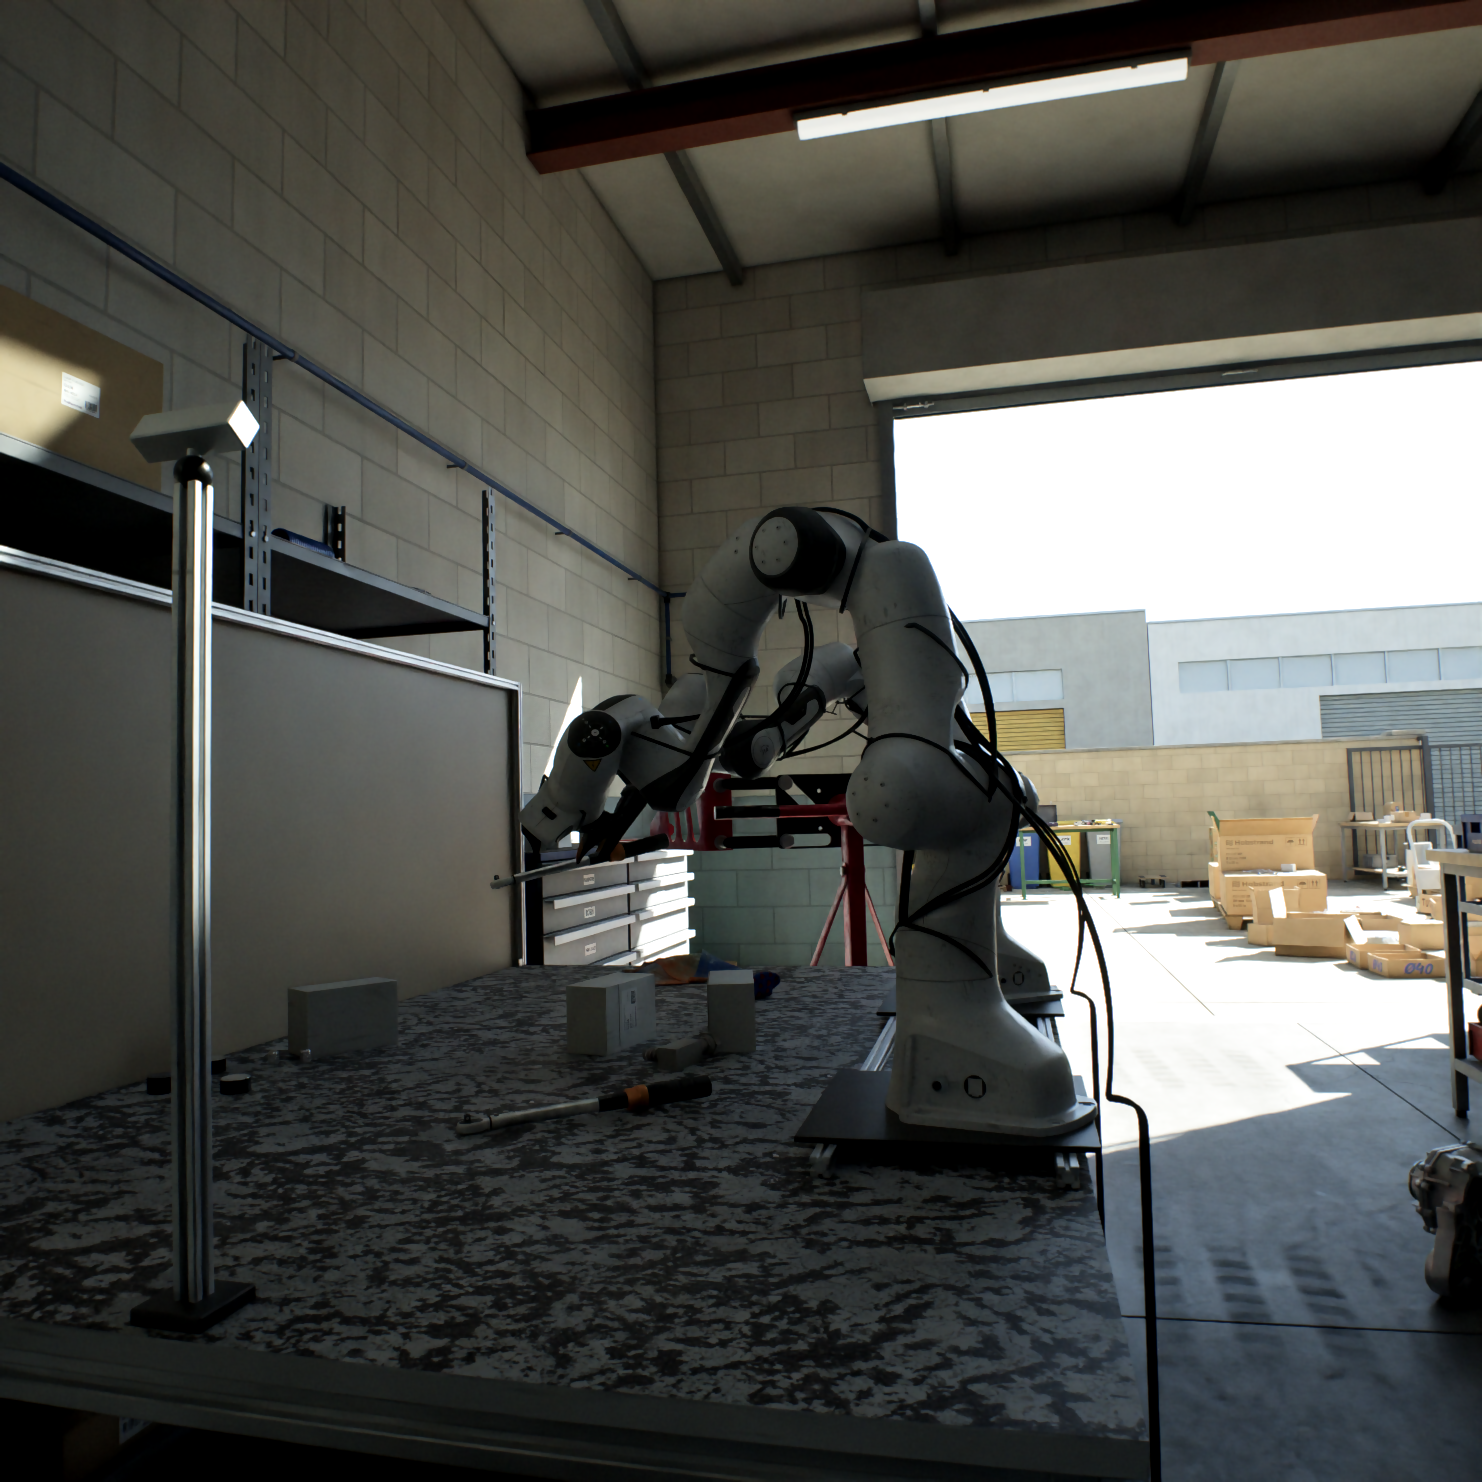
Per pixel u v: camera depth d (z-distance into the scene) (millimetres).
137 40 2441
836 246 6017
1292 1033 5087
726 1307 768
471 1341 724
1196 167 5147
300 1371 706
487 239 4213
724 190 5442
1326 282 5117
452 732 2444
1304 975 6790
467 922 2472
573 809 1520
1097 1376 654
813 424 6076
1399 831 14748
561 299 4943
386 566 3417
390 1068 1570
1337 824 14597
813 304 6116
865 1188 1009
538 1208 979
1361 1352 2092
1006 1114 1101
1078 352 5370
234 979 1718
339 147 3237
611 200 5501
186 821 786
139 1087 1478
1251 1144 3440
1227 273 5225
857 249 6055
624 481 5704
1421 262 5022
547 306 4779
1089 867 15179
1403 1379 1983
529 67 4488
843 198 5542
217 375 2682
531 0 4110
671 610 6206
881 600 1220
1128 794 15606
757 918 5988
